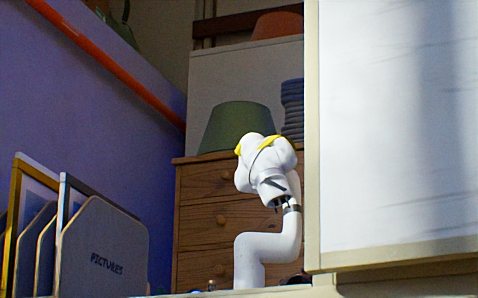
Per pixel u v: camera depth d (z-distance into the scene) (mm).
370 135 2282
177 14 5354
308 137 2345
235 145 3884
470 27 2257
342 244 2230
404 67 2297
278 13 4656
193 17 5313
